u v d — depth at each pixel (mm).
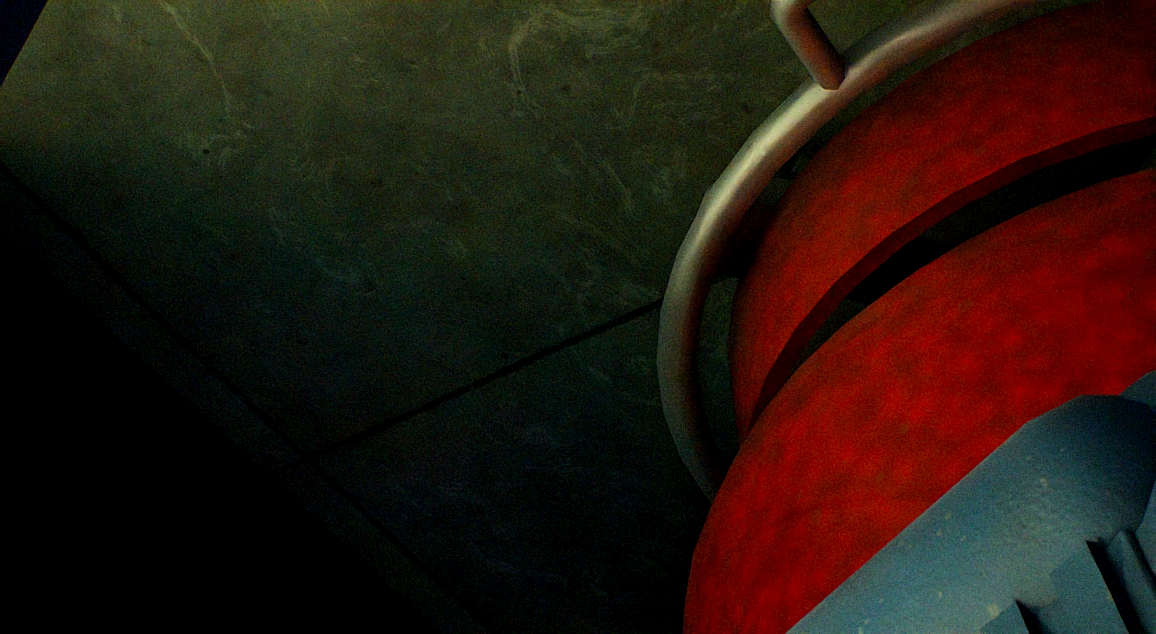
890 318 372
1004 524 76
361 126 560
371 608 719
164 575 594
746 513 386
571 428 671
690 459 554
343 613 696
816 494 359
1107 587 71
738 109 558
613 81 549
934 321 358
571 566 737
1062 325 332
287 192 580
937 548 79
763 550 371
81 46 535
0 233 586
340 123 559
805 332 451
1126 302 328
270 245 597
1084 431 75
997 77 436
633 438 677
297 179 576
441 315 624
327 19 529
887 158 446
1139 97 408
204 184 577
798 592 349
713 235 482
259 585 647
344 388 652
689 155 572
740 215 478
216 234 593
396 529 716
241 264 604
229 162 570
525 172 576
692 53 541
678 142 568
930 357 351
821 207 462
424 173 575
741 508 389
